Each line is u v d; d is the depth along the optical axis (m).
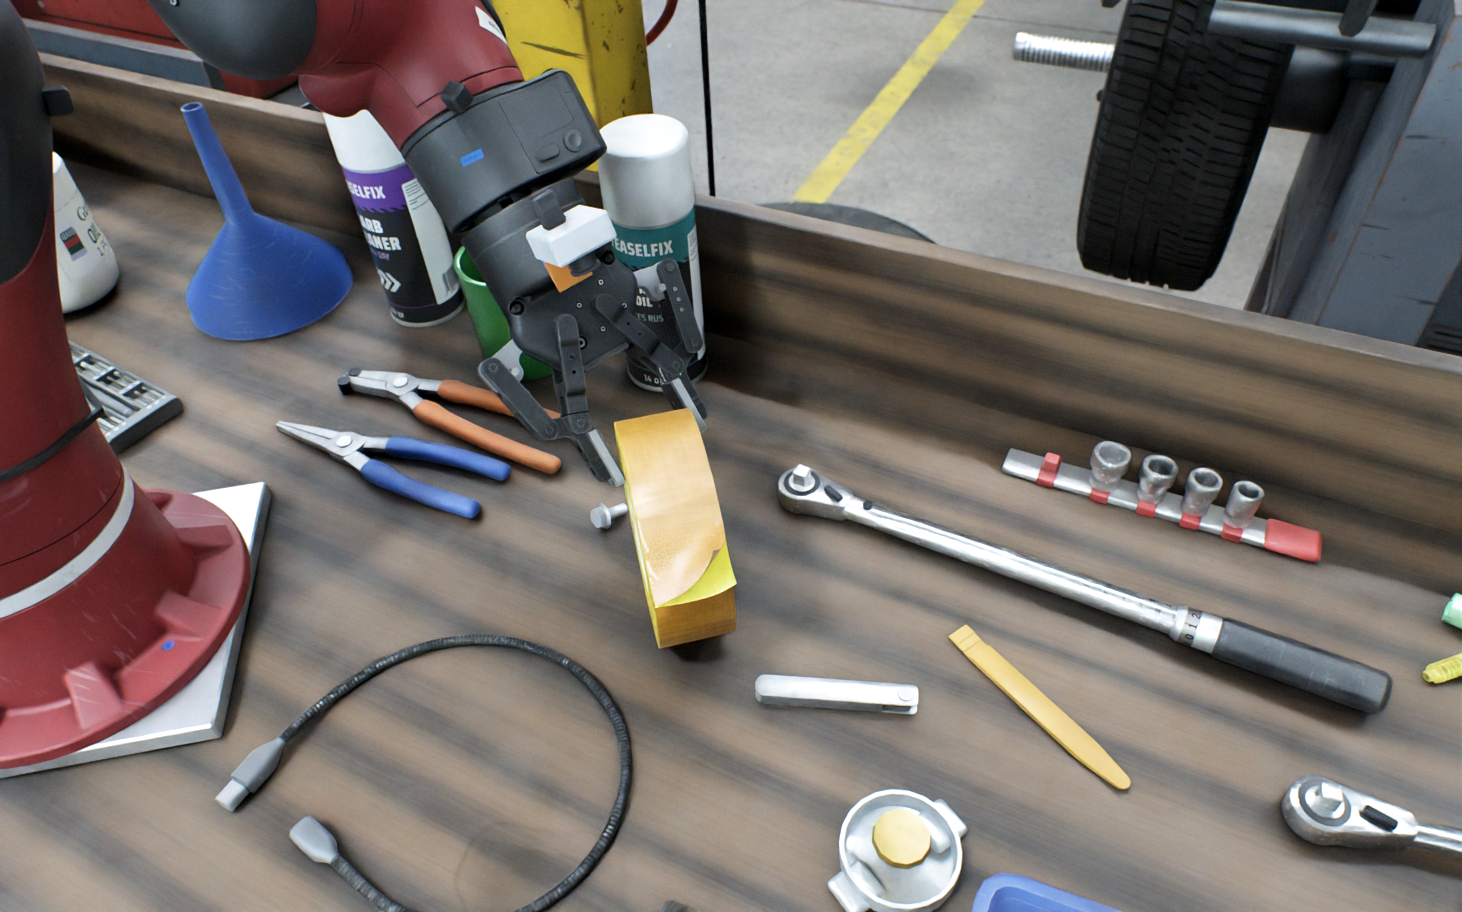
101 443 0.558
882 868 0.506
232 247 0.849
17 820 0.548
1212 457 0.691
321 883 0.515
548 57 0.898
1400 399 0.604
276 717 0.587
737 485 0.706
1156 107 1.233
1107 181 1.316
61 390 0.505
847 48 3.396
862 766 0.548
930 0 3.672
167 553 0.609
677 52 3.439
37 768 0.565
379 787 0.552
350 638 0.626
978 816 0.524
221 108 0.935
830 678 0.589
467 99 0.527
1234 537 0.646
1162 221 1.330
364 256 0.947
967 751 0.551
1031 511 0.676
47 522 0.517
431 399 0.790
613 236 0.515
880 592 0.633
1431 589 0.615
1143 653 0.591
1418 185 0.991
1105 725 0.559
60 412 0.507
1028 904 0.471
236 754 0.571
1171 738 0.551
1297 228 1.414
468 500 0.690
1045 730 0.558
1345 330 1.118
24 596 0.527
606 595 0.641
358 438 0.744
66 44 1.196
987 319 0.701
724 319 0.817
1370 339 0.603
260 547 0.681
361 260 0.942
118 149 1.059
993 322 0.700
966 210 2.614
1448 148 0.959
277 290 0.855
